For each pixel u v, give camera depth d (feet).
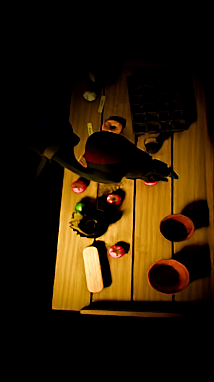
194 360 6.525
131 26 7.857
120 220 4.589
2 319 7.021
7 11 7.515
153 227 4.526
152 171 3.477
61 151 3.094
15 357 6.792
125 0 7.096
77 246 4.531
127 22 7.735
